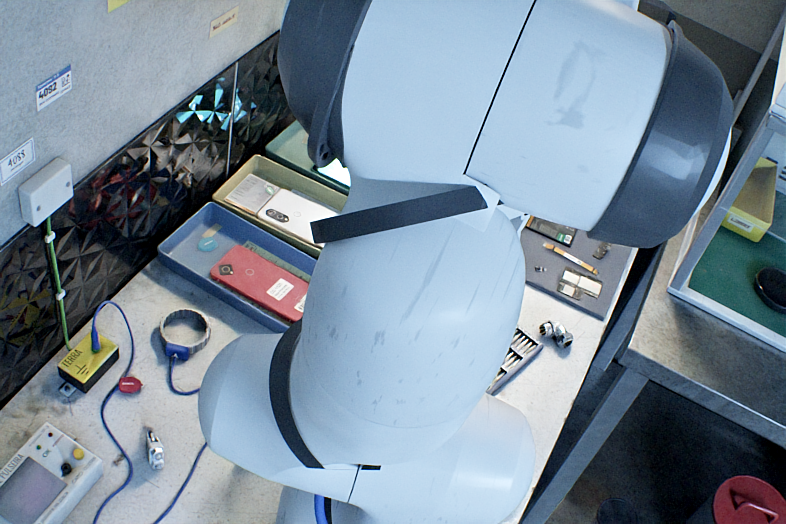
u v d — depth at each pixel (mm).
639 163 344
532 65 341
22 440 912
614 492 1779
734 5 1447
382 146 373
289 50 370
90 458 884
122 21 838
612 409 1334
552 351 1172
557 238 1317
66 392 967
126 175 985
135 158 983
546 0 349
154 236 1125
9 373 926
